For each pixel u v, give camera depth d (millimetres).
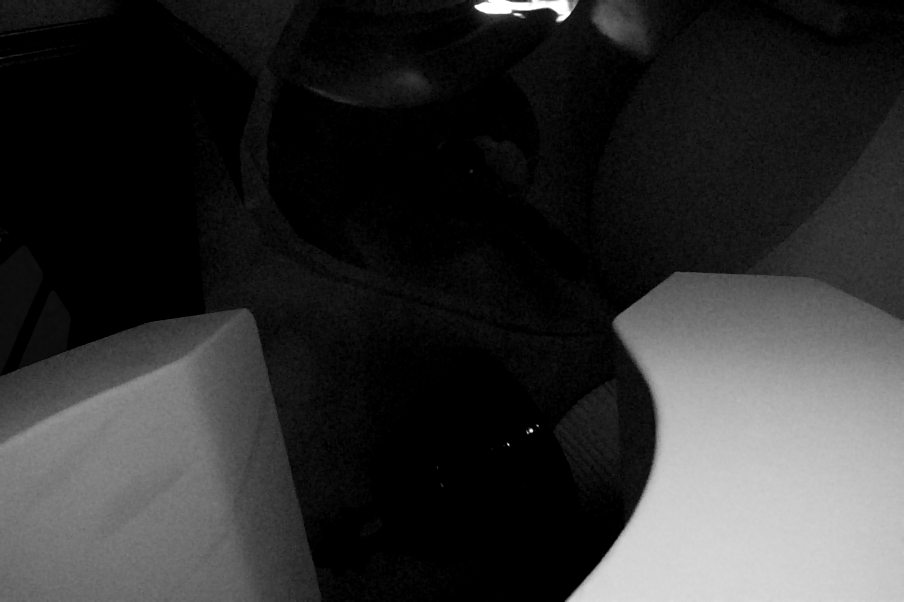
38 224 248
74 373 79
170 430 78
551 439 401
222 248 304
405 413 391
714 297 83
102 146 246
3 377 82
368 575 440
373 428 386
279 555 102
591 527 428
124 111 244
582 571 551
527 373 415
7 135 230
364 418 380
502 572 496
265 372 108
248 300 321
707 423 52
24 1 231
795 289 85
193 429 80
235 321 97
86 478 69
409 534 366
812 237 277
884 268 258
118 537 72
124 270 270
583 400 443
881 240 261
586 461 428
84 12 241
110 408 71
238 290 316
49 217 249
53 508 65
